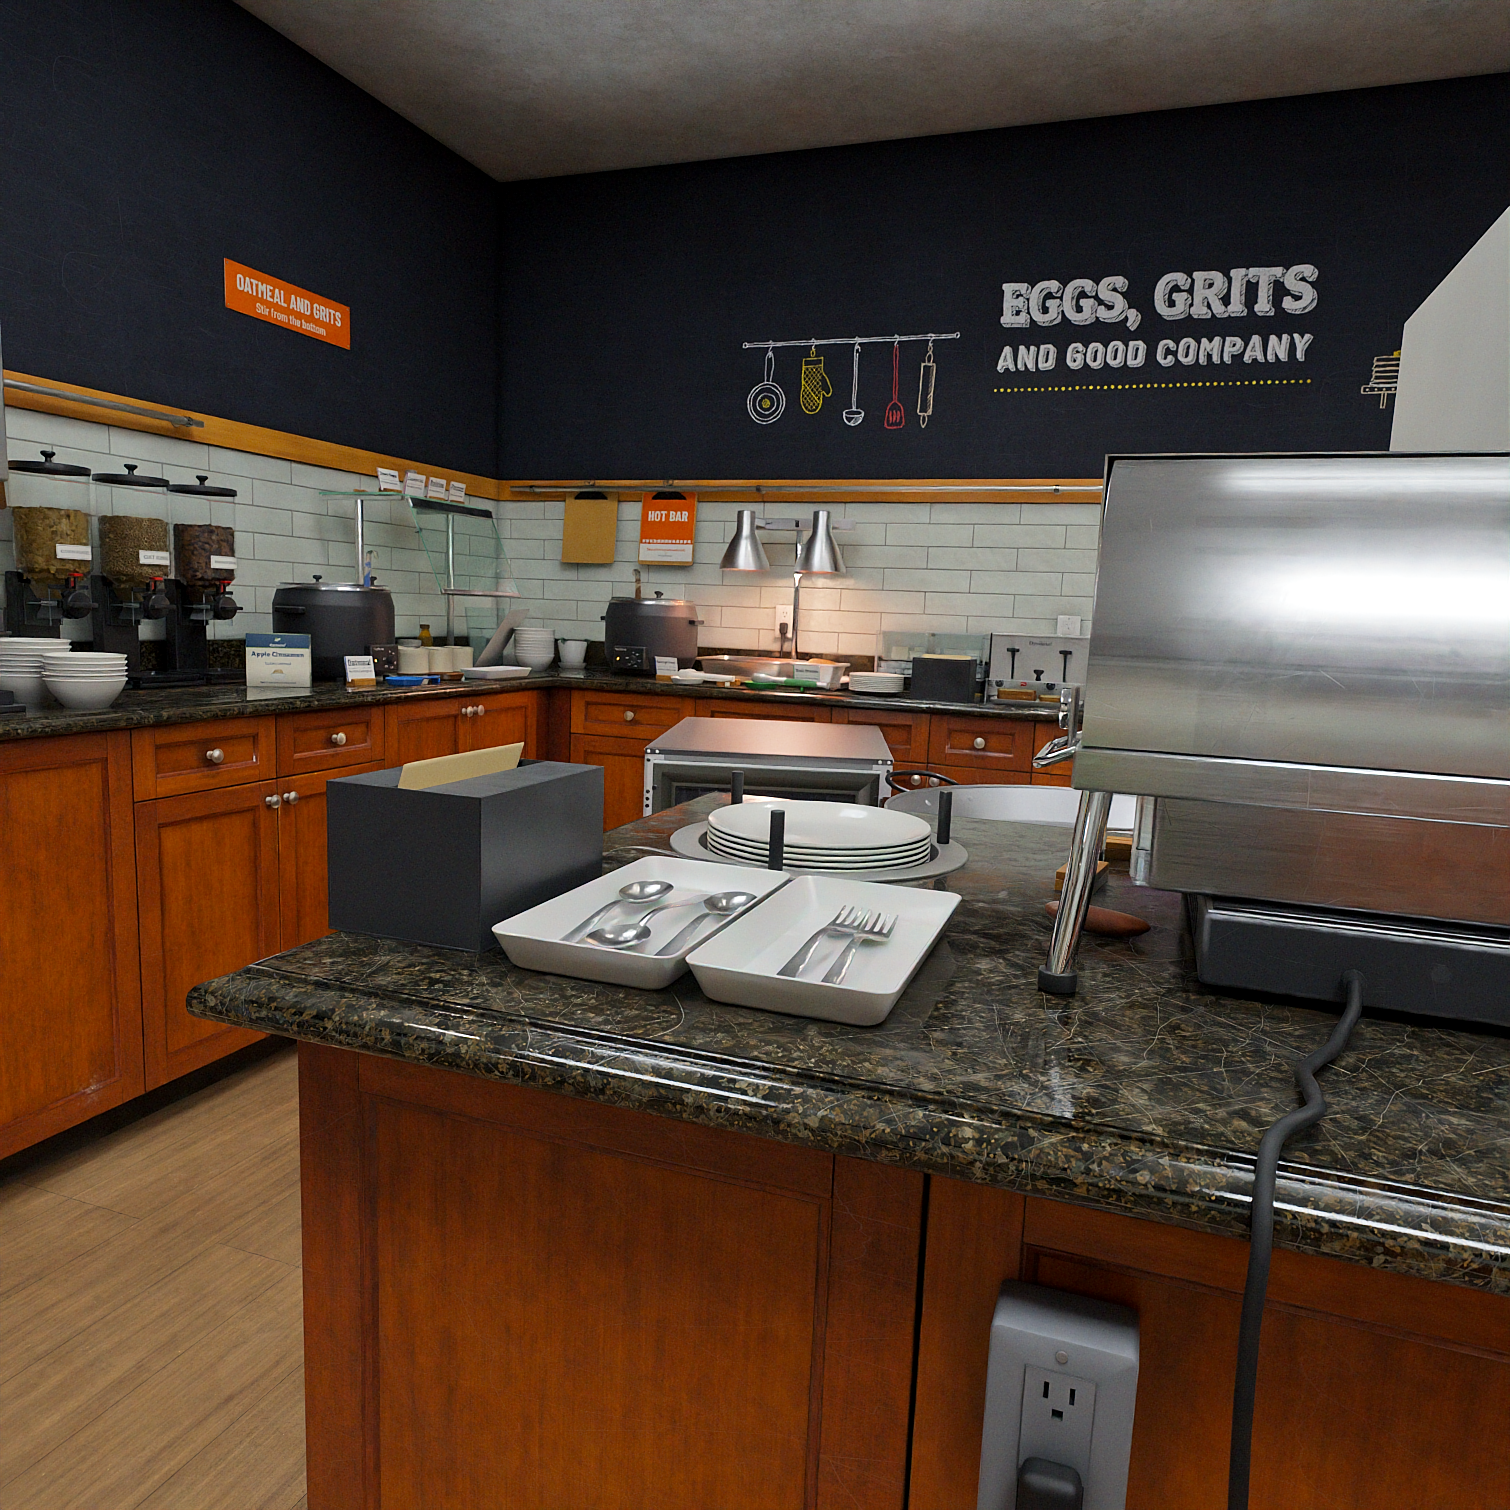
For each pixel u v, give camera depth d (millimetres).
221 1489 1393
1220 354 3382
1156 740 689
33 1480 1395
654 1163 658
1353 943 681
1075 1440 541
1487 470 708
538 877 807
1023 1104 546
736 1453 668
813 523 3573
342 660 2989
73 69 2550
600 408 4124
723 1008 661
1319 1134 526
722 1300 659
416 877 754
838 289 3763
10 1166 2078
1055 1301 568
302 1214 759
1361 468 737
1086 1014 676
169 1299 1760
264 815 2491
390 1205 740
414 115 3607
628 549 4145
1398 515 684
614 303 4054
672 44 3085
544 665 3831
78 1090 2110
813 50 3087
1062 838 1226
